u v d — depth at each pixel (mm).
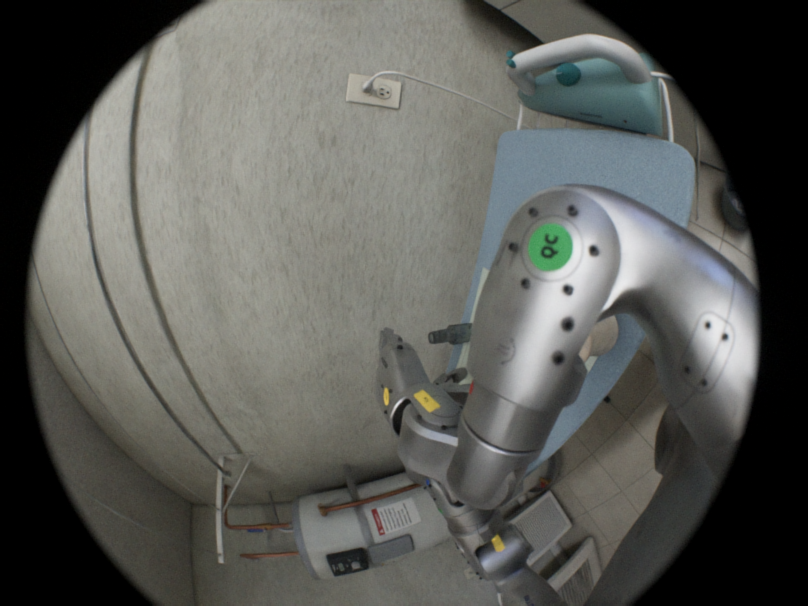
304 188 389
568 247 69
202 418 574
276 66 221
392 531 727
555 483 1011
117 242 245
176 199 285
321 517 736
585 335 70
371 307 595
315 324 562
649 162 114
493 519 177
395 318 642
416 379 205
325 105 307
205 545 667
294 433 761
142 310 347
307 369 627
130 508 349
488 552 160
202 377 506
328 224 447
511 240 95
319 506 729
